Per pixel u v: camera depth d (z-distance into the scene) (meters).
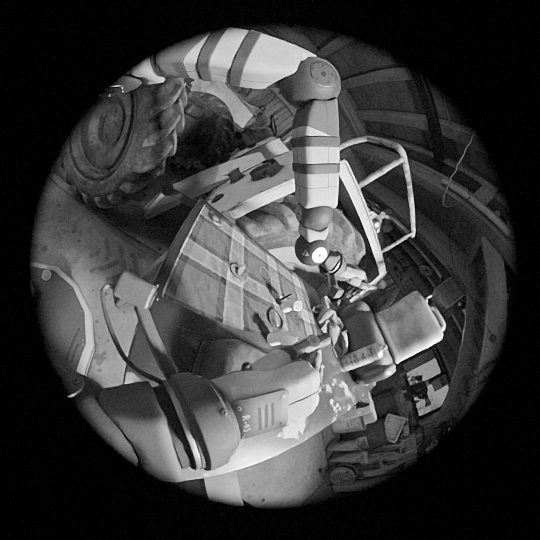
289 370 0.103
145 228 1.034
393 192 3.144
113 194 0.603
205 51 0.069
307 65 0.101
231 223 0.454
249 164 1.106
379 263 0.886
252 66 0.098
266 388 0.087
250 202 0.518
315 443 1.028
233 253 0.379
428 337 0.460
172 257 0.231
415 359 3.104
